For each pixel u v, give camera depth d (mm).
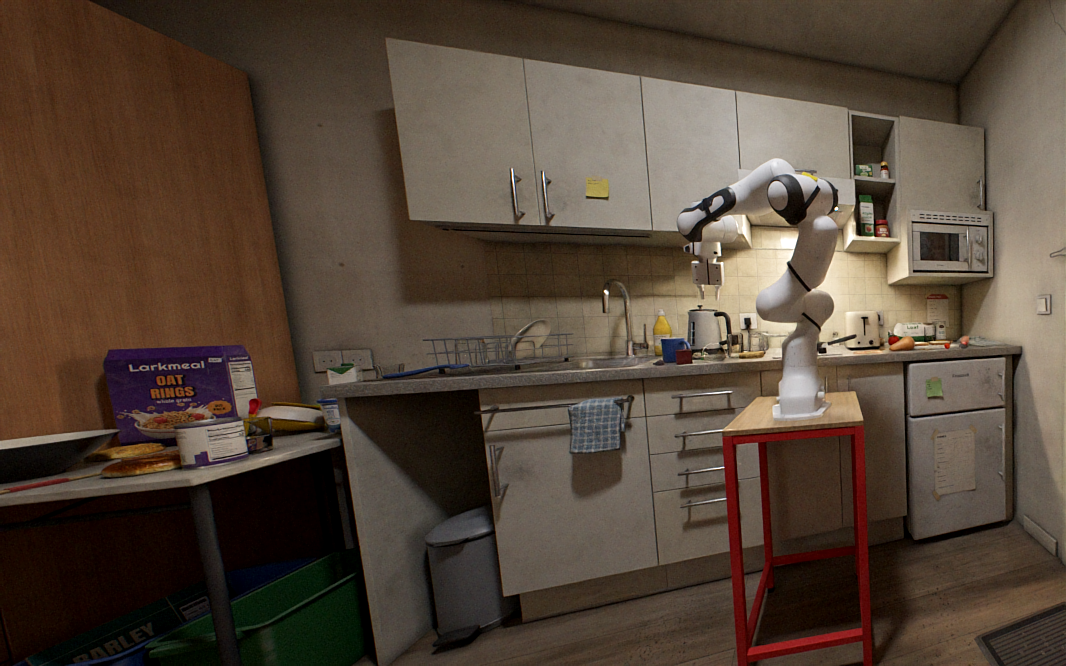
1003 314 1751
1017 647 1056
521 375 1082
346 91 1349
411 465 1154
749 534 1346
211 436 815
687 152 1430
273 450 926
